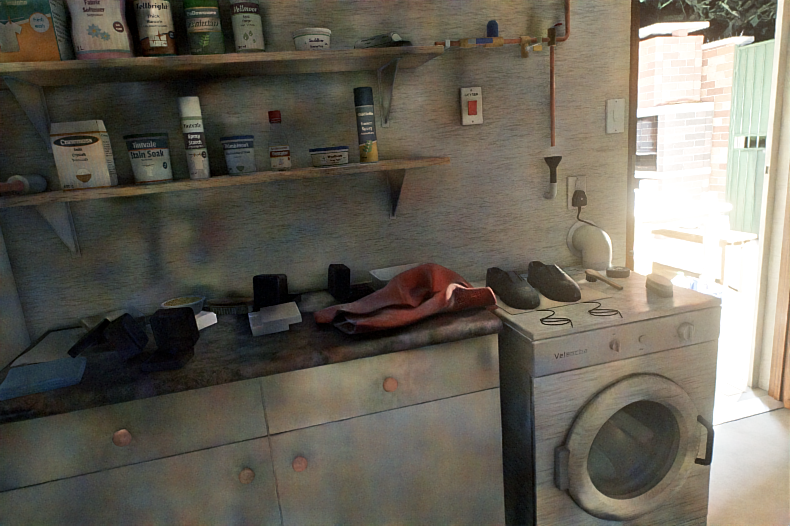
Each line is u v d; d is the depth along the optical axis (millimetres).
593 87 1824
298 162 1614
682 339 1442
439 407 1320
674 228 4339
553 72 1718
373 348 1210
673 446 1515
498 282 1600
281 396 1204
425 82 1666
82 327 1515
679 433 1486
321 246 1687
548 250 1910
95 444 1116
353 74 1603
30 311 1503
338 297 1507
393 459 1316
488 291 1380
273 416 1209
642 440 1665
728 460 2072
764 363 2555
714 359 1494
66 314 1530
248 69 1408
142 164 1334
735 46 5494
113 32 1280
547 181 1852
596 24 1778
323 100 1596
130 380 1114
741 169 5655
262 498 1244
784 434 2208
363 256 1731
